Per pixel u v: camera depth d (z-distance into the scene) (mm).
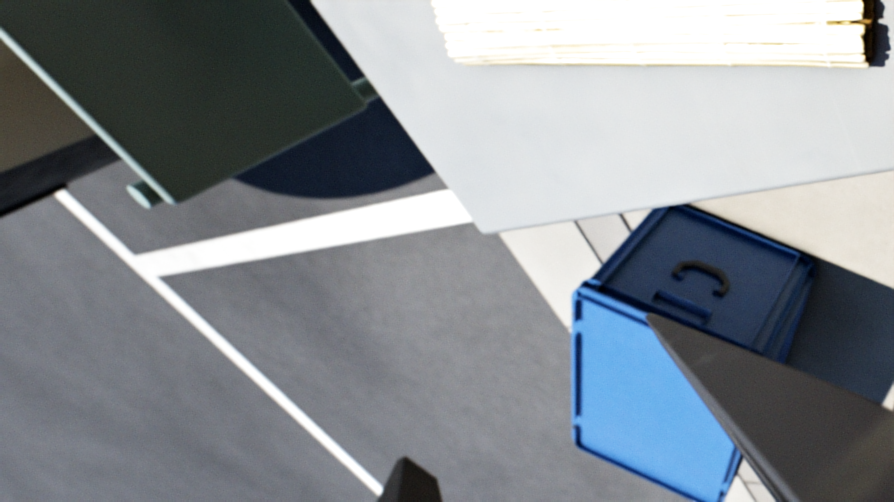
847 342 1535
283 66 499
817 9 287
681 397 1303
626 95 360
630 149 383
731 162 364
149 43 439
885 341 1491
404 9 376
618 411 1416
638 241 1315
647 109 361
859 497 80
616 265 1254
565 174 413
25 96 1145
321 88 519
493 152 423
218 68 467
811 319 1528
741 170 365
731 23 304
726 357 114
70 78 407
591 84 364
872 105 316
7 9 389
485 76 386
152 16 441
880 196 1261
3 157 1193
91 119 414
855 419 96
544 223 449
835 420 97
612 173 399
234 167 470
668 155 376
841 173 345
